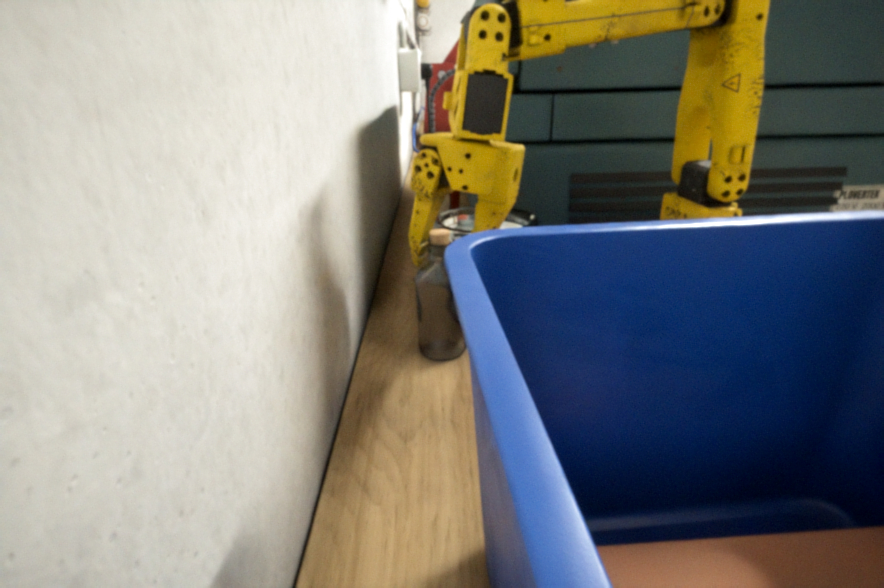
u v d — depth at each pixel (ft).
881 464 0.736
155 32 0.412
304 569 0.743
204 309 0.484
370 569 0.741
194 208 0.470
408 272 1.877
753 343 0.712
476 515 0.829
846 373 0.743
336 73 1.183
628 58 1.507
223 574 0.508
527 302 0.656
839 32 1.494
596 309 0.670
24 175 0.277
